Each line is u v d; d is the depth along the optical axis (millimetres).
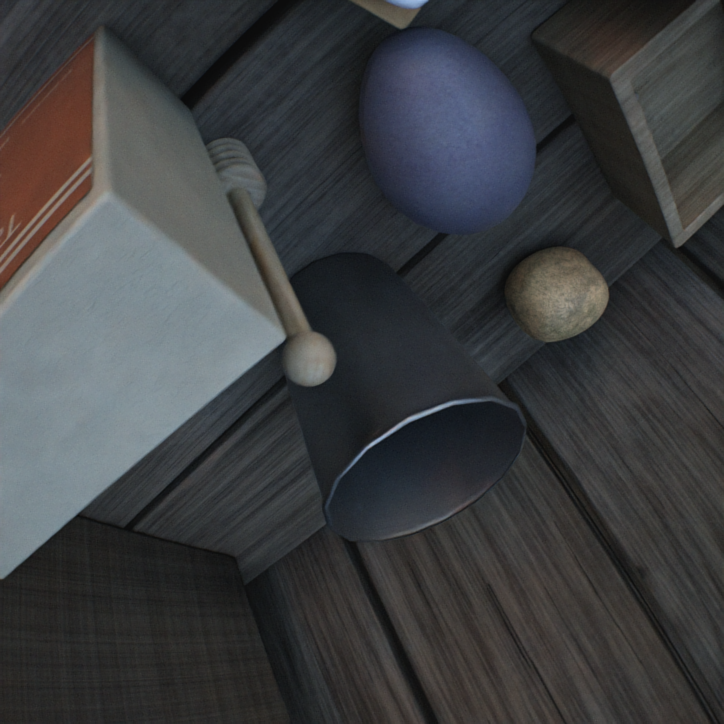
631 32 182
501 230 282
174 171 117
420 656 340
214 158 192
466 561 349
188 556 354
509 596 324
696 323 316
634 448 314
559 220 292
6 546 120
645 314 339
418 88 168
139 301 93
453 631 335
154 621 294
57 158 102
